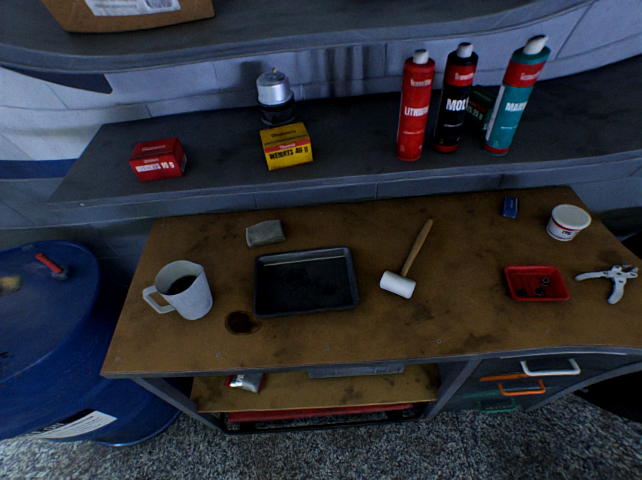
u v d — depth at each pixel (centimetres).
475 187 120.6
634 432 148.4
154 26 57.6
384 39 50.3
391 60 85.9
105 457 155.5
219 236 118.1
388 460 144.8
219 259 111.5
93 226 130.5
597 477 139.7
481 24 49.1
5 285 113.8
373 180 71.9
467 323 90.1
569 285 94.3
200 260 111.9
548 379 113.9
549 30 82.2
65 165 107.6
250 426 149.8
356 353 87.6
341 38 50.2
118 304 121.3
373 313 94.3
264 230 114.1
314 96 93.0
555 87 87.0
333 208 122.2
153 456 153.2
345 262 105.8
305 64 86.2
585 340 84.2
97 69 52.5
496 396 129.0
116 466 152.7
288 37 49.9
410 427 152.6
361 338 90.0
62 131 98.4
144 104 92.9
